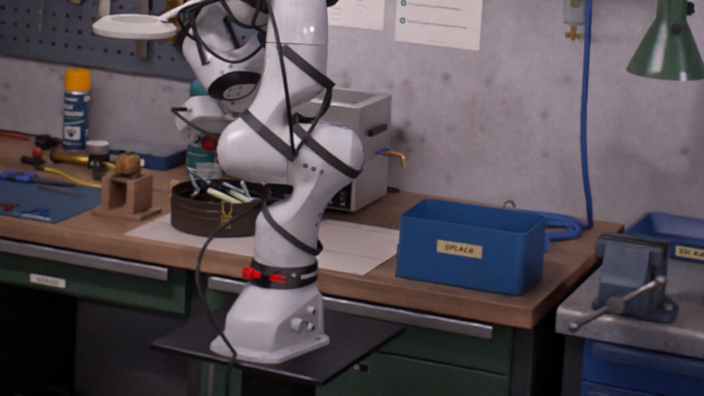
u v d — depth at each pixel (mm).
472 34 3986
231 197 3728
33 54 4400
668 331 3180
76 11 4340
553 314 3589
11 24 4414
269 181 3034
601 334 3227
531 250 3336
